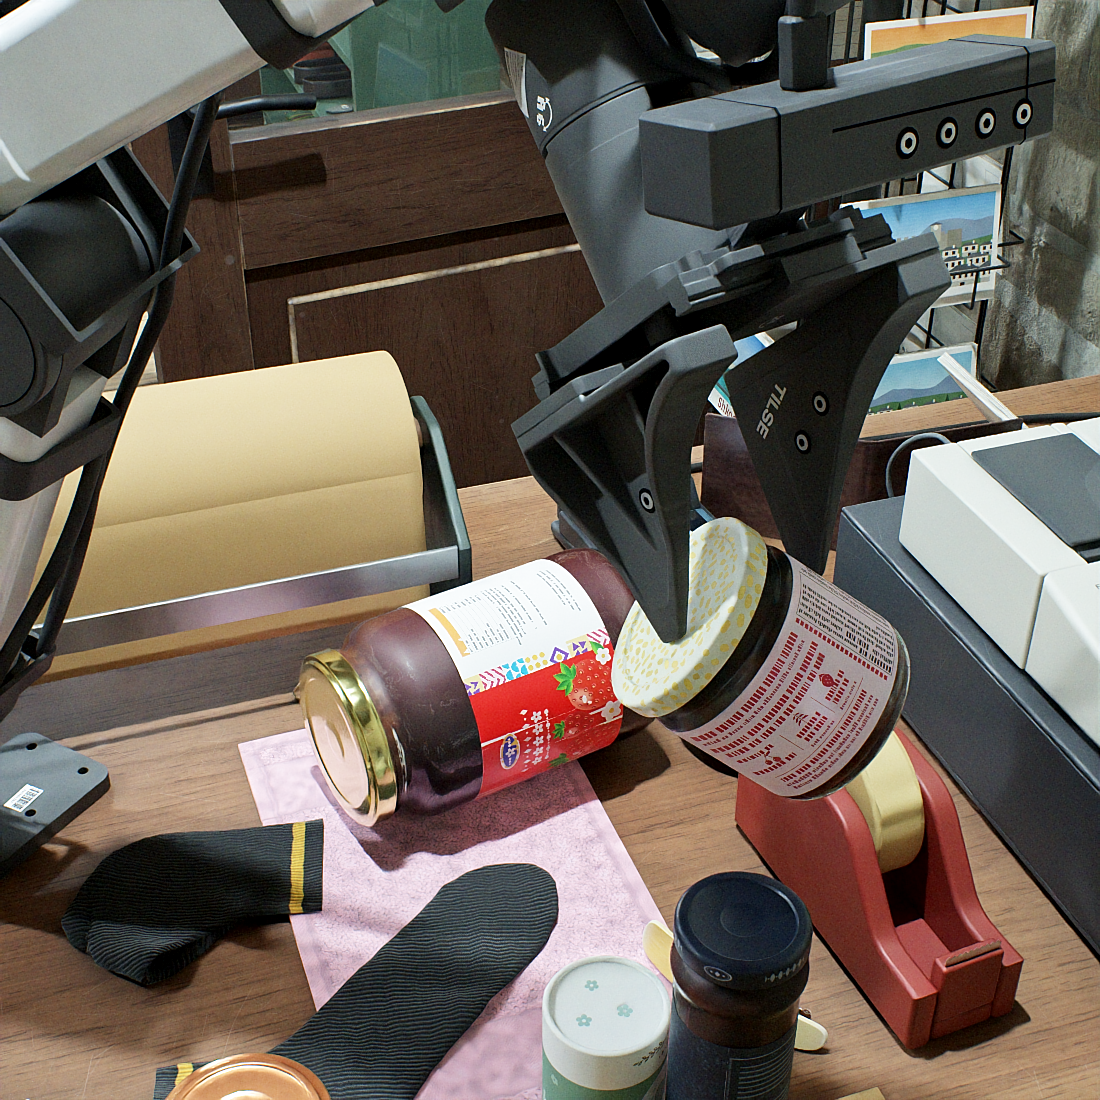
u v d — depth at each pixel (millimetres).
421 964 805
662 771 935
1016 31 1307
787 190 407
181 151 1623
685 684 514
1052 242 1662
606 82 488
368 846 878
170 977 808
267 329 1782
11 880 863
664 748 952
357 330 1823
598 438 514
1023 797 855
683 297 459
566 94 493
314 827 884
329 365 963
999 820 882
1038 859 852
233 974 810
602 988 711
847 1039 778
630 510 513
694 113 402
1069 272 1642
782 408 547
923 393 1472
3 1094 751
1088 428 941
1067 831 821
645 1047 683
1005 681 853
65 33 546
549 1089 713
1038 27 1617
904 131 423
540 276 1890
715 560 540
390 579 952
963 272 1395
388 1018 777
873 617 547
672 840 889
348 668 838
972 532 874
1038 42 446
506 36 505
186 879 854
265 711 979
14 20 552
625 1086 691
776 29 478
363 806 850
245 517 926
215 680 1003
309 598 940
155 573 921
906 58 442
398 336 1849
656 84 494
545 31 493
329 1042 766
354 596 949
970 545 878
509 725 849
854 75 427
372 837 884
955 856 792
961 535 885
